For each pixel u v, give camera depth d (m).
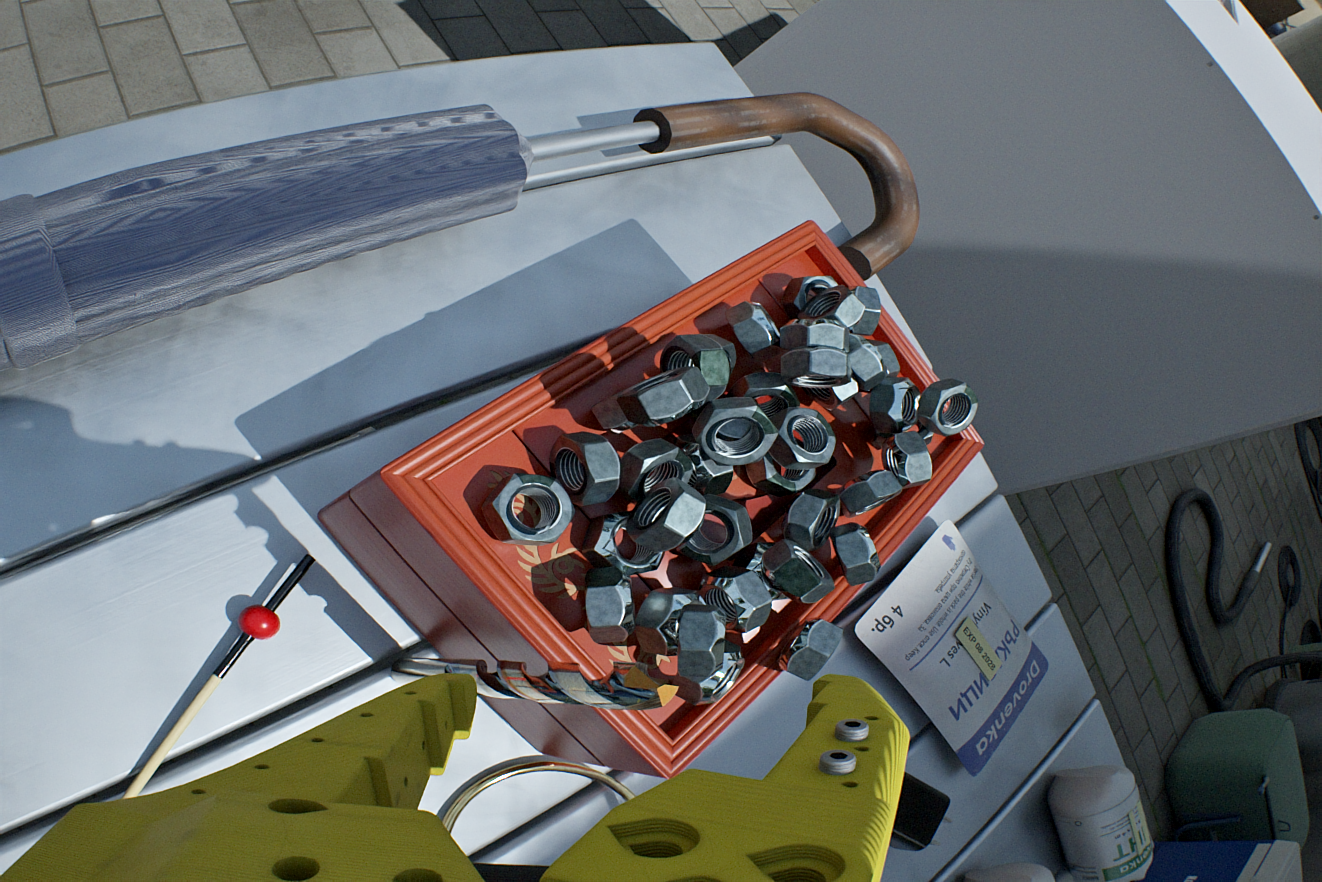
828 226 0.405
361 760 0.089
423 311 0.286
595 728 0.207
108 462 0.220
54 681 0.192
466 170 0.257
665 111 0.320
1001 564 0.396
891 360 0.270
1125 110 0.726
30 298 0.180
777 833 0.054
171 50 0.980
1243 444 2.317
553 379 0.220
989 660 0.349
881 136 0.395
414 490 0.194
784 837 0.053
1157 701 1.658
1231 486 2.170
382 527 0.211
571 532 0.216
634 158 0.356
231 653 0.215
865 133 0.390
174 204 0.201
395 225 0.254
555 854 0.247
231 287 0.229
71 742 0.189
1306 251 0.705
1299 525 2.475
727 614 0.224
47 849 0.053
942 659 0.336
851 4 0.803
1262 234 0.726
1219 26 0.755
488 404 0.210
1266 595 2.151
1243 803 1.427
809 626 0.217
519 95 0.336
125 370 0.229
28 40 0.871
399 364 0.276
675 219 0.356
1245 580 2.043
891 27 0.801
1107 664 1.581
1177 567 1.786
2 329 0.179
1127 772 0.347
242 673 0.221
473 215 0.273
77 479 0.213
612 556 0.209
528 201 0.321
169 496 0.227
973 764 0.337
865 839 0.053
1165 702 1.677
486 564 0.196
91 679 0.198
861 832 0.054
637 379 0.241
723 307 0.265
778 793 0.064
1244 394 0.872
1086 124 0.764
